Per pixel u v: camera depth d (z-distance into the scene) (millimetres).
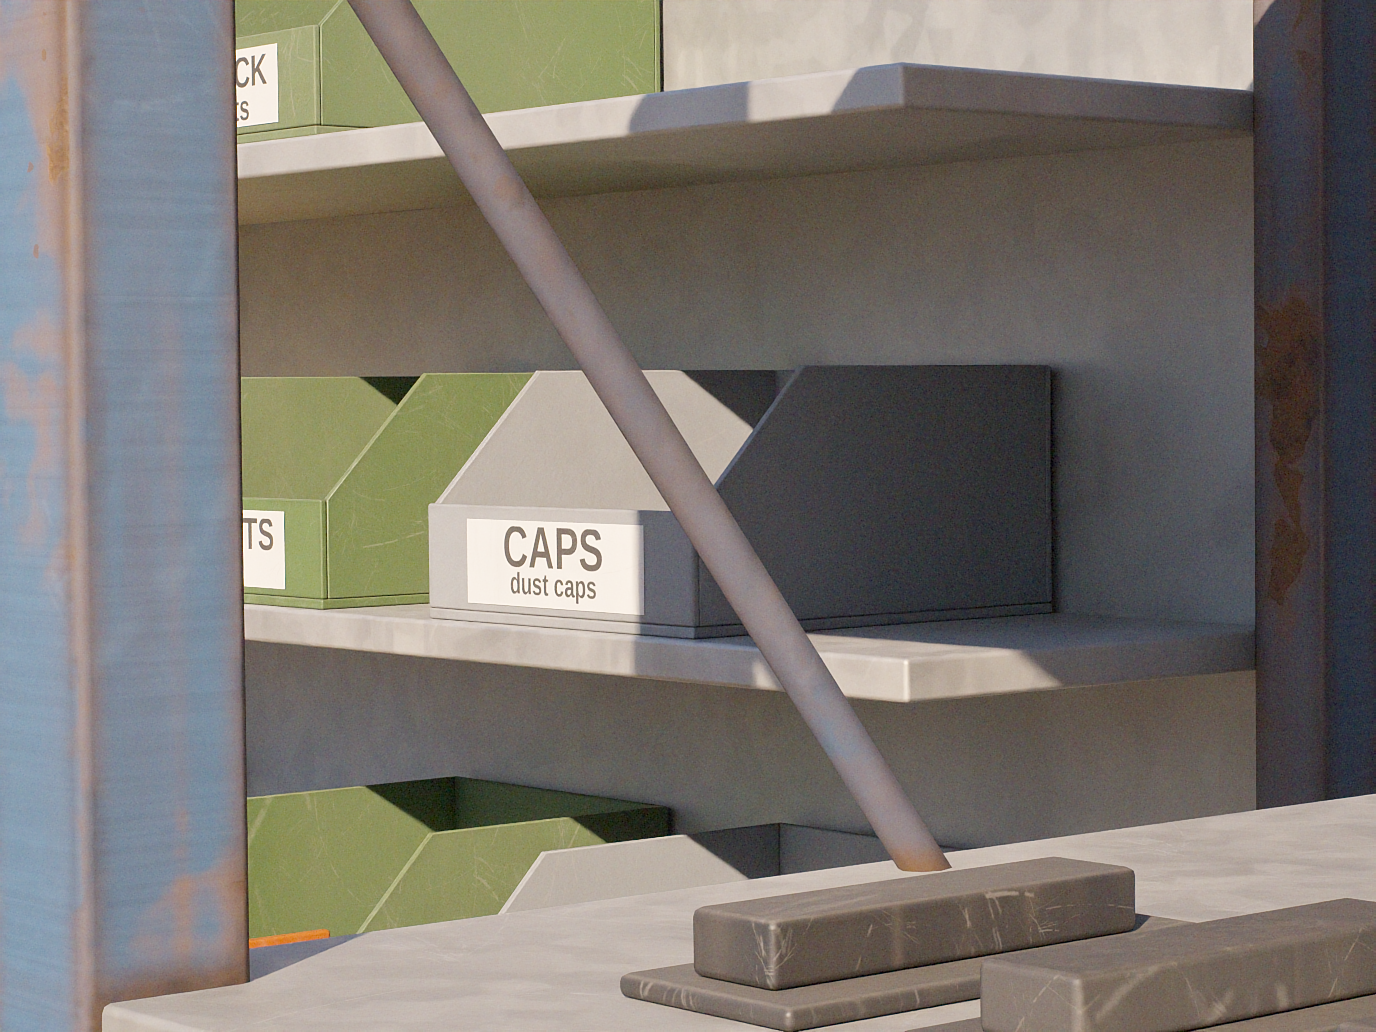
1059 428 1171
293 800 1398
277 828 1393
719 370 1260
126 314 645
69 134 637
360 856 1421
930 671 985
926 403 1127
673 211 1334
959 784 1216
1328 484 1058
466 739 1458
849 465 1104
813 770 1279
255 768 1595
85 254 638
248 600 1270
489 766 1445
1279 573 1071
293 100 1235
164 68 649
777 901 645
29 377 651
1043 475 1166
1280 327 1068
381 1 701
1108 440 1152
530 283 734
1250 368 1101
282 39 1239
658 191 1342
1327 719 1060
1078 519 1165
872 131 1059
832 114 998
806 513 1092
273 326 1570
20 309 653
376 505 1245
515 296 1419
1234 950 587
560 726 1404
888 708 1244
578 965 683
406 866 1259
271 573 1256
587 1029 614
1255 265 1075
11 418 657
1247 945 591
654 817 1337
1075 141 1110
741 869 1272
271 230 1569
